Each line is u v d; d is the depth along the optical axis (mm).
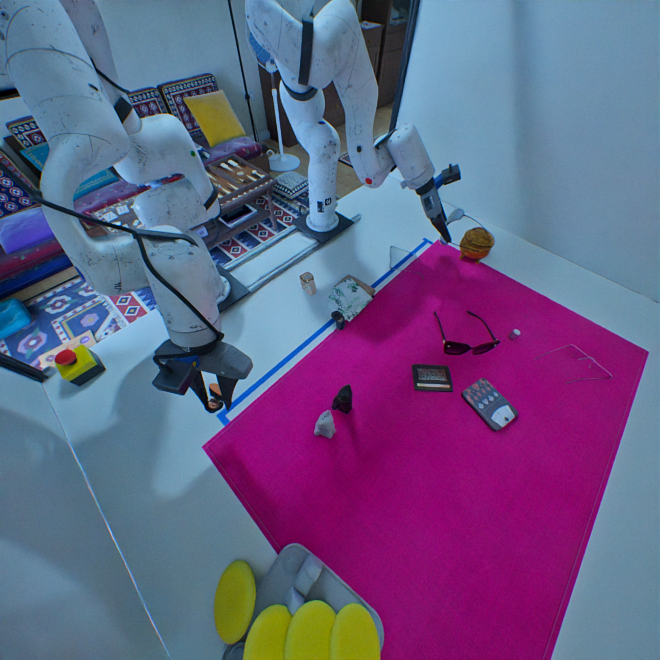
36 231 1827
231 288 818
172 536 508
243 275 885
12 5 258
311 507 536
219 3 2298
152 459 580
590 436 619
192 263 317
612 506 546
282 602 453
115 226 312
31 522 395
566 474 575
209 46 2417
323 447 597
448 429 623
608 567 493
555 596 470
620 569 492
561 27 665
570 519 532
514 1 691
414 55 907
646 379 702
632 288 873
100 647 353
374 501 543
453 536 514
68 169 288
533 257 956
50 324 1754
